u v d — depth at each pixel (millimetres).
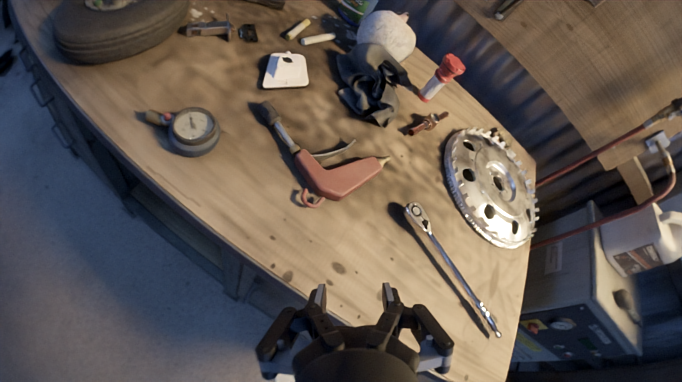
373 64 478
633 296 743
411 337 374
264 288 579
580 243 728
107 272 798
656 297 1058
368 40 488
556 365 1838
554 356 934
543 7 474
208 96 350
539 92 736
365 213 411
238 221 318
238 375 926
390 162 473
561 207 992
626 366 860
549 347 882
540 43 539
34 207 662
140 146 281
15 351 430
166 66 329
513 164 629
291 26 484
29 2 167
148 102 301
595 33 455
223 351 933
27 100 683
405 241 428
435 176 516
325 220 376
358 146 451
